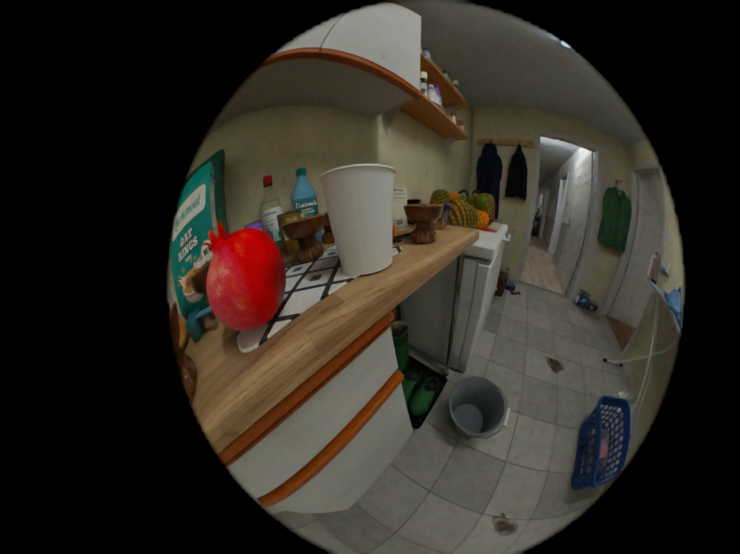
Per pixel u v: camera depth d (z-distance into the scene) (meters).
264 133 0.207
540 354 1.062
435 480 0.457
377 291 0.185
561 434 0.502
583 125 0.702
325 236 0.390
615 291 1.149
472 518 0.251
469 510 0.296
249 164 0.217
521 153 1.377
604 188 0.911
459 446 0.605
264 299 0.094
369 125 0.568
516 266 2.076
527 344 1.172
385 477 0.457
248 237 0.078
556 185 3.121
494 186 1.718
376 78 0.272
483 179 1.760
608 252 1.154
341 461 0.191
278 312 0.134
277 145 0.280
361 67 0.192
